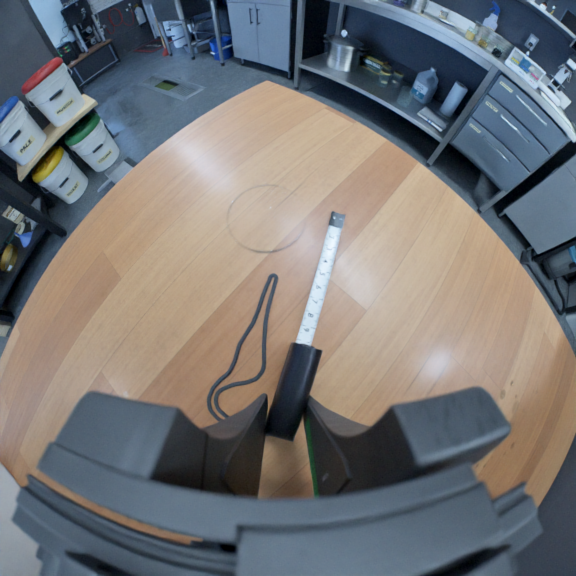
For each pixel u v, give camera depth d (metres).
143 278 0.161
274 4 0.865
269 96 0.215
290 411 0.101
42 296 0.155
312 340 0.152
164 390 0.142
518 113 0.548
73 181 1.106
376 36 1.034
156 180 0.183
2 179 0.719
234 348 0.150
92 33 1.316
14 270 0.887
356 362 0.149
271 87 0.220
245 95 0.216
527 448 0.121
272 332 0.153
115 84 1.681
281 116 0.204
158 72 1.669
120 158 1.309
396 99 1.142
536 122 0.497
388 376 0.146
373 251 0.168
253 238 0.169
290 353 0.112
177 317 0.154
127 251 0.166
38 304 0.153
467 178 1.308
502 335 0.152
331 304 0.158
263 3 0.882
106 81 1.745
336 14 1.009
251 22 1.067
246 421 0.076
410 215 0.177
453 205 0.182
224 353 0.149
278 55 1.307
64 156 0.954
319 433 0.075
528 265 1.128
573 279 0.969
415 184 0.186
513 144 0.695
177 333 0.152
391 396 0.143
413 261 0.167
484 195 1.278
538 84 0.400
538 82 0.370
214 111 0.208
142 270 0.162
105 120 1.465
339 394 0.143
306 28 1.088
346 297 0.159
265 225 0.171
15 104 0.421
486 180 1.322
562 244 0.847
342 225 0.167
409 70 1.139
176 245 0.167
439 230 0.174
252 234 0.170
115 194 0.181
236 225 0.171
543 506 0.087
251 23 1.091
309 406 0.099
